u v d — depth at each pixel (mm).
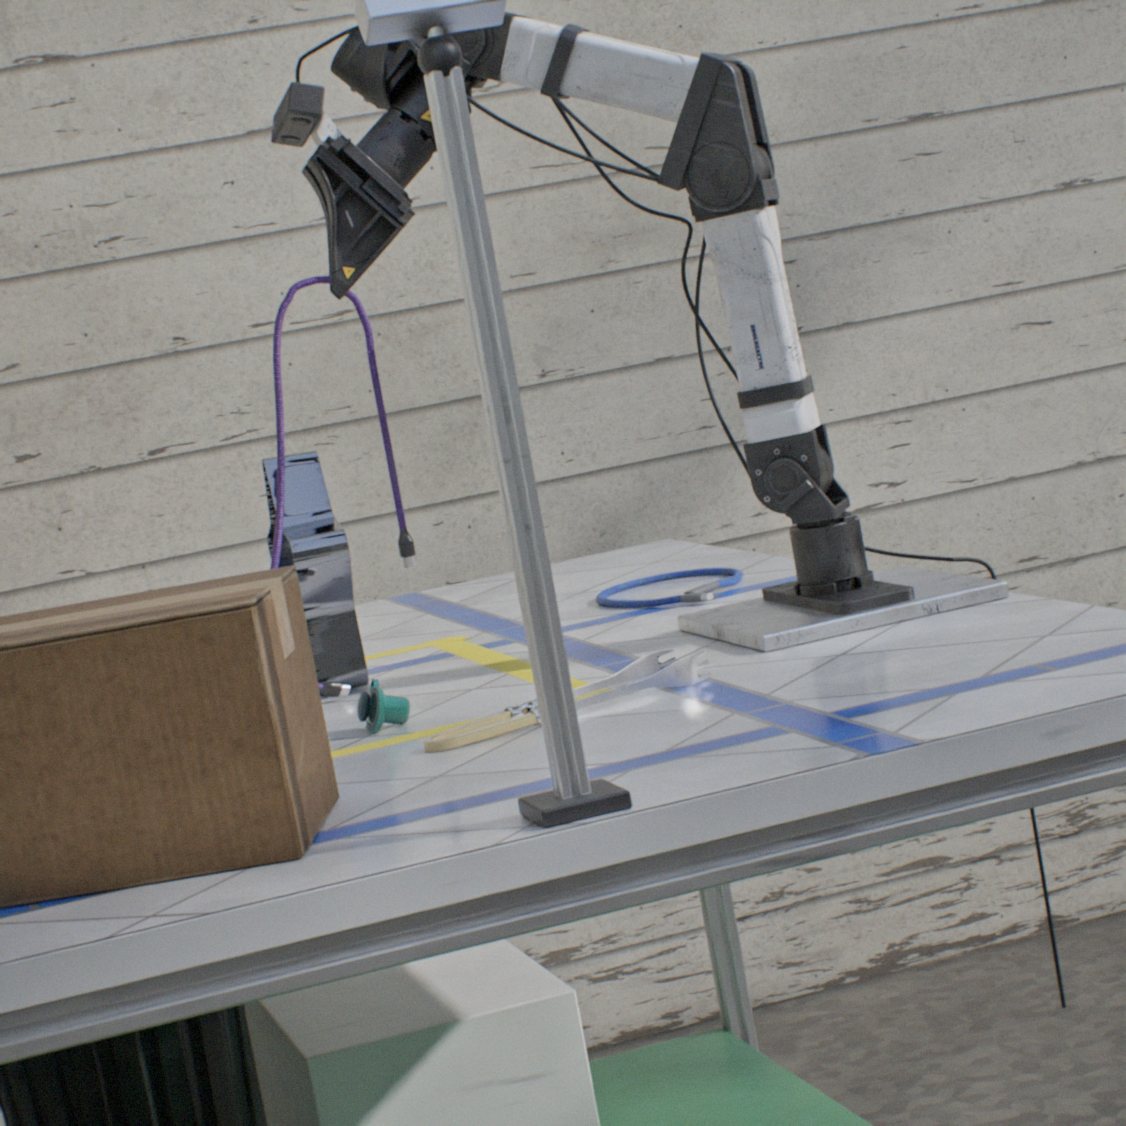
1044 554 4298
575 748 1779
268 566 3959
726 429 2463
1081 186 4278
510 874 1740
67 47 3838
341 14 3942
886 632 2292
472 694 2363
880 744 1831
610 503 4096
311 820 1854
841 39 4154
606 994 4140
